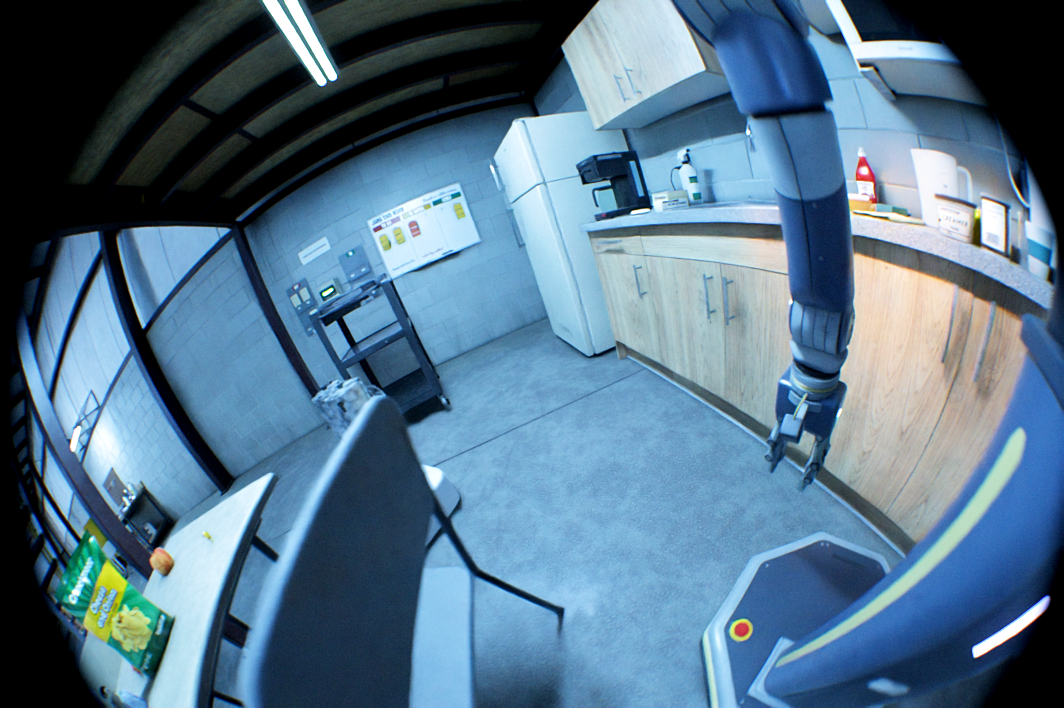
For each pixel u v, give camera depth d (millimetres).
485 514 1252
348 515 216
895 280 321
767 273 684
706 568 777
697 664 552
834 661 145
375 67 1013
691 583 758
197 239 1506
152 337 1493
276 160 1420
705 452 1155
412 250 2500
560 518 1129
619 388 1734
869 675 91
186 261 1532
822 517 715
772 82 80
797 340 248
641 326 1545
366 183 2045
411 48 967
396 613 236
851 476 607
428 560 1112
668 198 1117
